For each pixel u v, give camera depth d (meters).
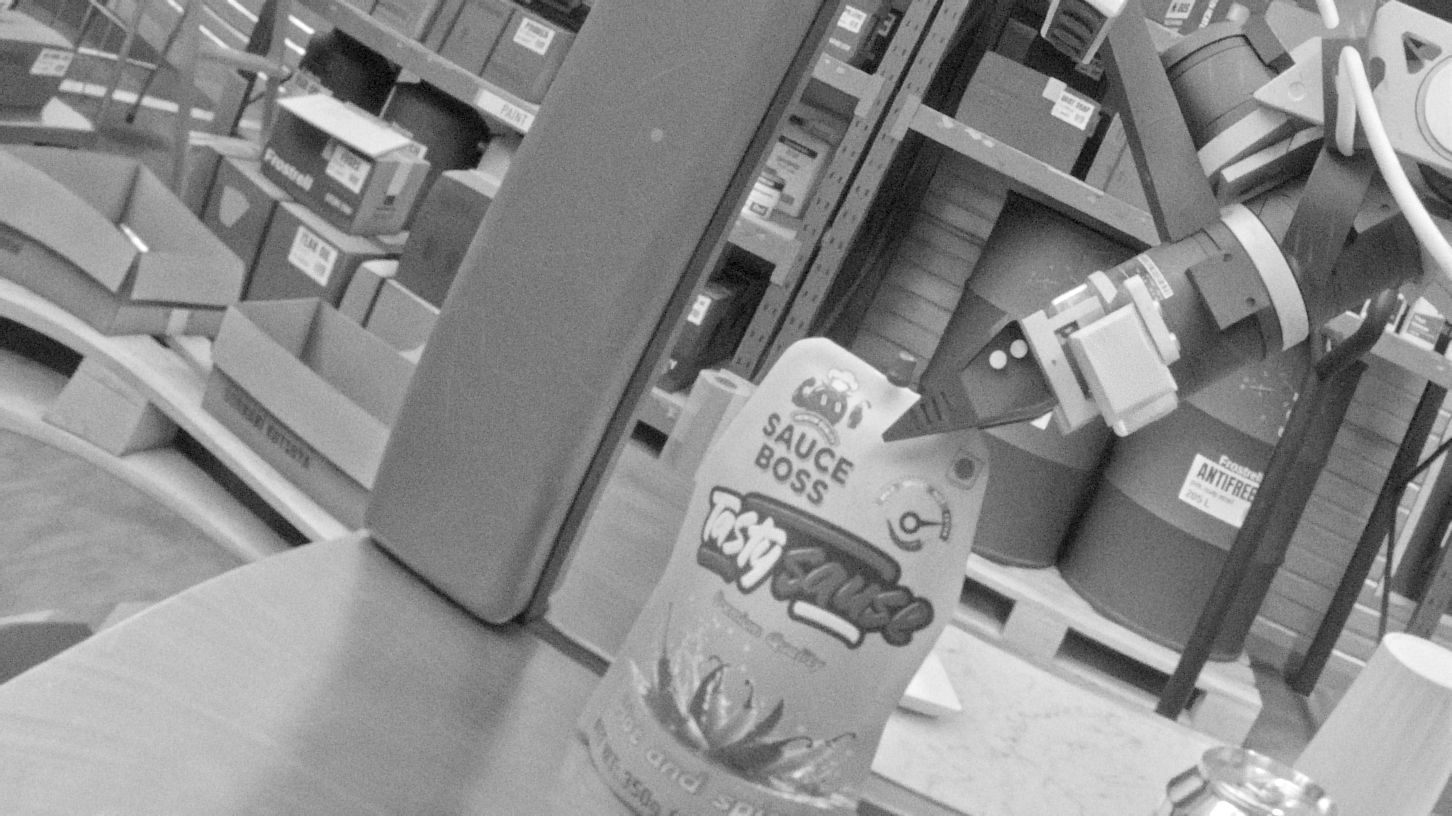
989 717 0.644
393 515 0.479
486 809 0.339
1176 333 0.426
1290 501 3.189
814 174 3.692
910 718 0.599
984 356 0.414
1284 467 1.552
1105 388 0.364
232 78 3.270
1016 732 0.639
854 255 3.883
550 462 0.483
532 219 0.500
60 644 0.627
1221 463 3.134
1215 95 0.472
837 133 3.766
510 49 3.348
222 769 0.314
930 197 4.126
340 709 0.348
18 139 2.178
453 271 2.043
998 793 0.554
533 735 0.406
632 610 0.574
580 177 0.503
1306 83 0.446
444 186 2.071
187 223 1.977
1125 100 0.463
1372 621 3.825
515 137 3.440
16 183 1.690
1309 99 0.444
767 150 0.562
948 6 3.256
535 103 3.389
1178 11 3.391
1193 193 0.454
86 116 2.832
